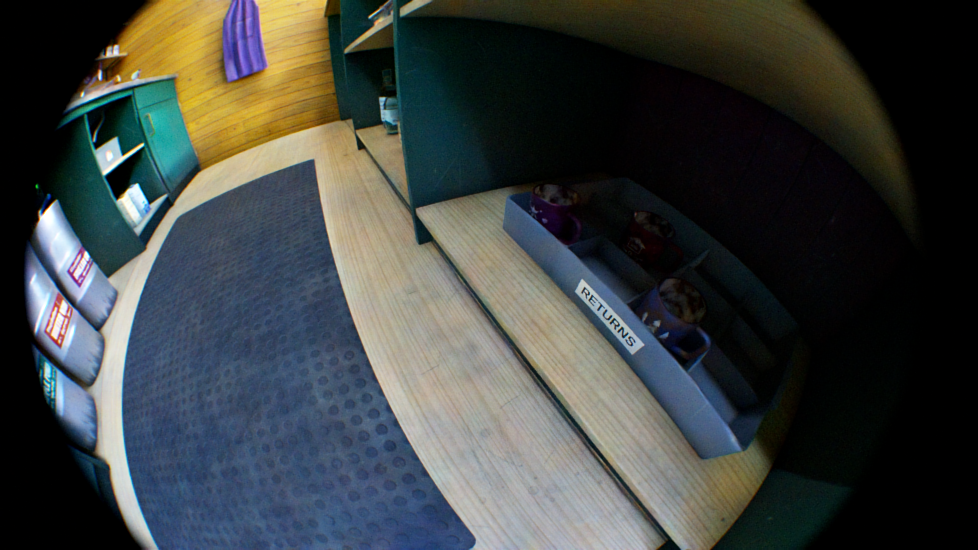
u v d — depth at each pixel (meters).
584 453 0.311
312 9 0.796
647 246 0.361
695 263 0.405
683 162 0.486
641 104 0.497
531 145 0.538
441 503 0.259
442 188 0.523
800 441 0.133
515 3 0.168
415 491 0.268
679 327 0.245
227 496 0.185
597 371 0.301
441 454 0.313
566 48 0.368
